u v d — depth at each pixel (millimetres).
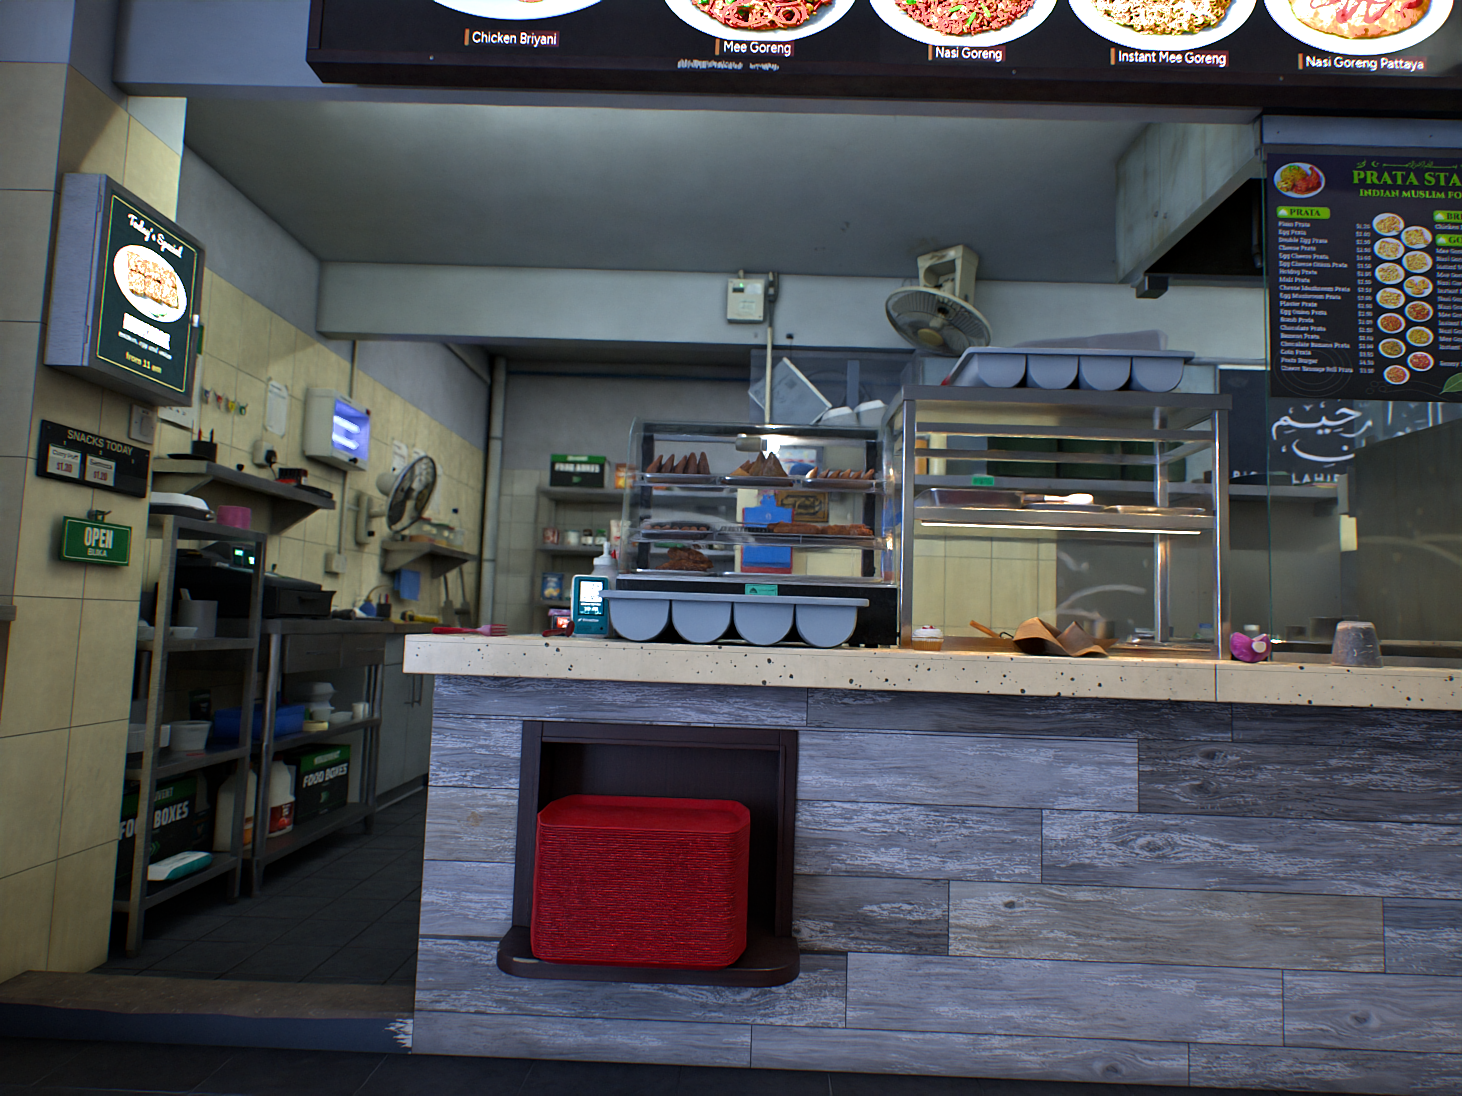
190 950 2295
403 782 4130
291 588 2901
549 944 1590
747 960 1662
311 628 2981
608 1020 1794
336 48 1959
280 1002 1848
